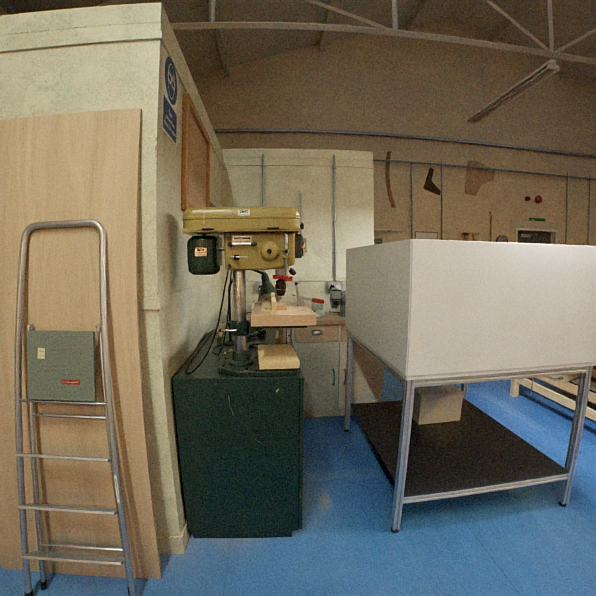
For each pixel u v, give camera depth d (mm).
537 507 1588
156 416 1319
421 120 5505
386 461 1785
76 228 1175
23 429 1194
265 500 1471
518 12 4586
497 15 4898
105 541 1229
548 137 5646
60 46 1135
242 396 1410
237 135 5388
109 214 1180
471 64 5429
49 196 1164
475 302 1383
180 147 1552
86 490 1217
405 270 1405
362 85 5390
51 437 1201
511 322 1405
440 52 5381
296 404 1425
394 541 1458
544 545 1341
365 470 2065
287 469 1458
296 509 1485
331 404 2816
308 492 1861
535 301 1402
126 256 1190
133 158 1176
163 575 1267
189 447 1424
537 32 4912
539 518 1509
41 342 1129
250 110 5351
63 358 1131
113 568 1236
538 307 1406
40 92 1153
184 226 1382
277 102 5358
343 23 4841
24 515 1103
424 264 1352
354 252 2247
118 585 1201
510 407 2859
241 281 1476
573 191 5786
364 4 4482
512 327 1408
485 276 1374
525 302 1399
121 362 1205
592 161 5741
